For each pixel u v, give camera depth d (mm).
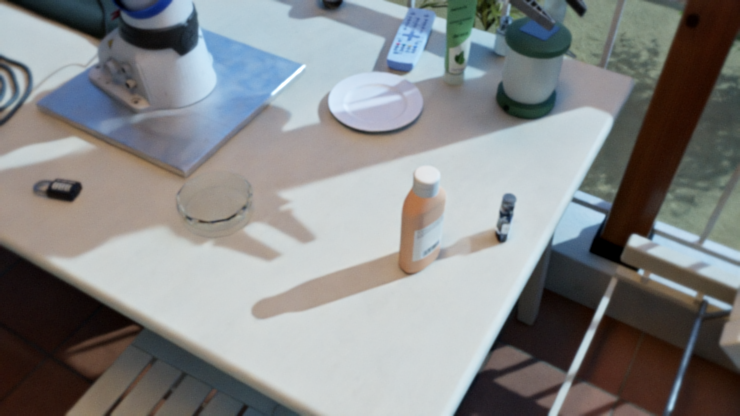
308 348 870
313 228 1008
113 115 1156
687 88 1343
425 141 1141
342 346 873
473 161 1109
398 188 1066
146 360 1179
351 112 1182
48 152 1116
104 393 1136
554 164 1105
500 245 989
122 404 1123
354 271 955
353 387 834
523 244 990
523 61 1112
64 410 1593
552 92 1191
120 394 1137
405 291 932
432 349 871
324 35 1353
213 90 1204
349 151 1123
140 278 944
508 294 931
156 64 1118
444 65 1230
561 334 1744
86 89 1204
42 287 1832
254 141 1138
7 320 1760
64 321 1760
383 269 957
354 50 1318
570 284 1779
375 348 871
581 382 1652
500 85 1206
